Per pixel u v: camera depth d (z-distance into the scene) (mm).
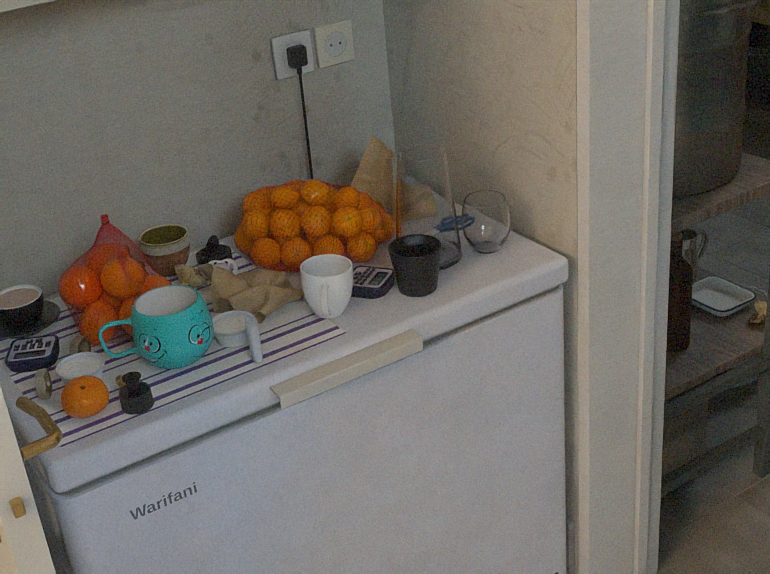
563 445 2159
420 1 2162
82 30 1963
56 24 1935
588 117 1860
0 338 1885
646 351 2148
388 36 2300
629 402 2196
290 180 2088
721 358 2534
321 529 1881
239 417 1699
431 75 2214
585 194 1932
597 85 1843
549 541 2239
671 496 2695
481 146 2149
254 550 1815
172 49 2067
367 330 1805
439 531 2046
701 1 2100
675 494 2701
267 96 2211
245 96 2184
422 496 1988
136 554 1687
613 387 2151
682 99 2177
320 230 1982
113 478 1622
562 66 1873
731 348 2567
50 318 1906
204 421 1663
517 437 2072
